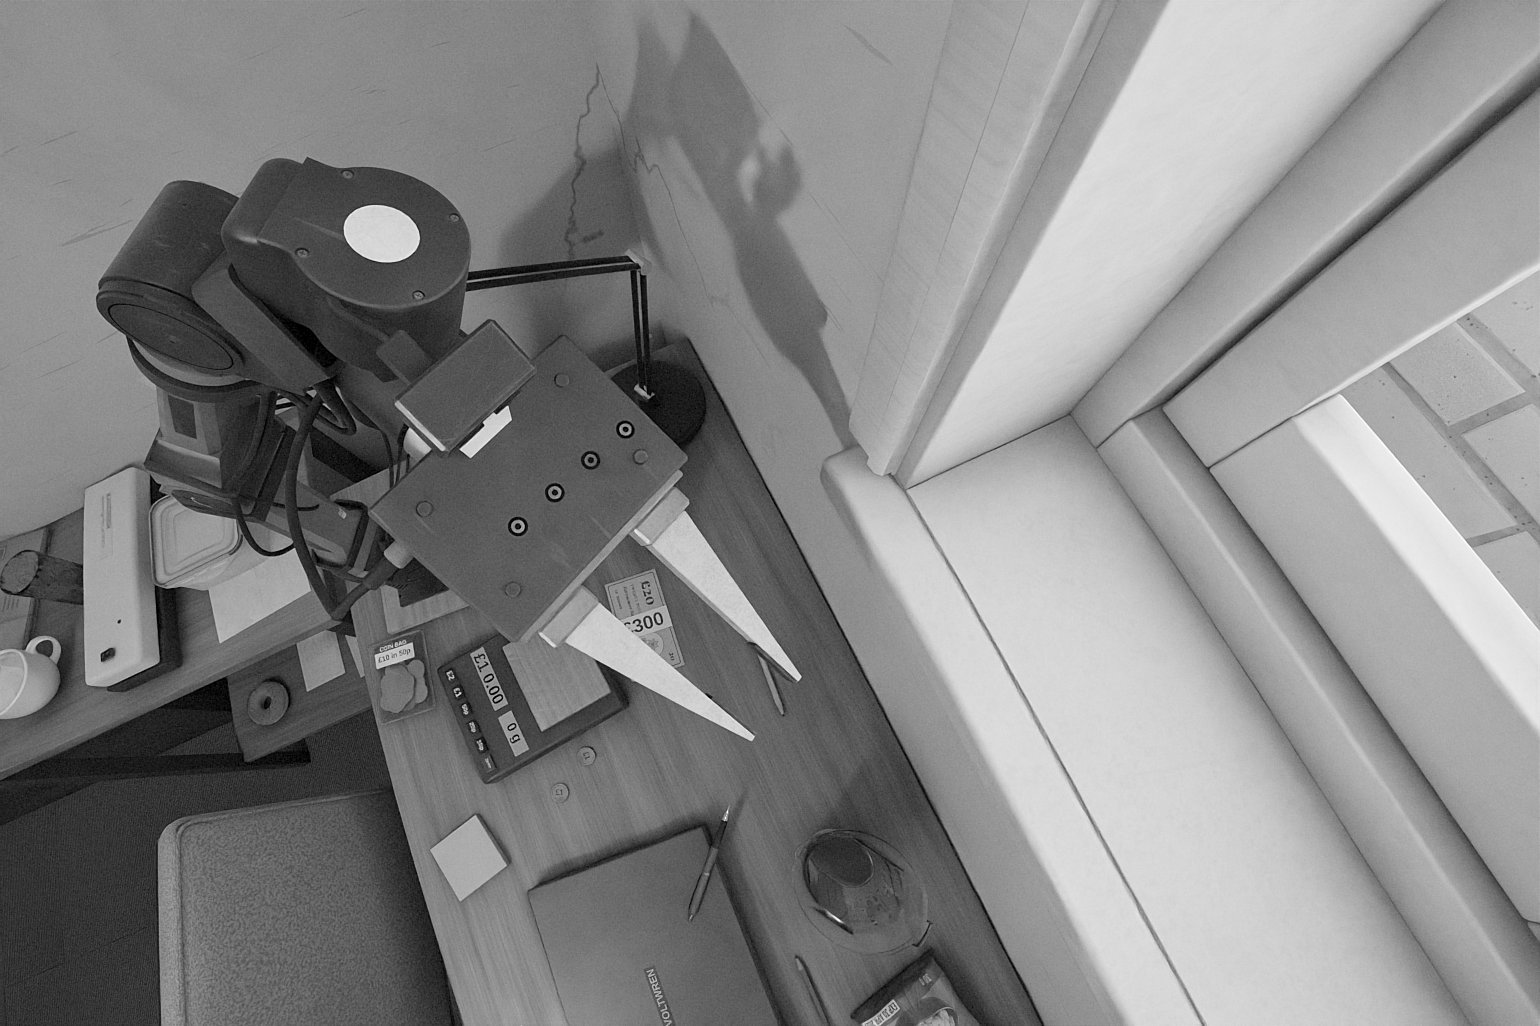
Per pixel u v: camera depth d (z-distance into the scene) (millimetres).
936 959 614
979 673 326
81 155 491
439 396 168
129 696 736
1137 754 306
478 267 844
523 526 231
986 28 137
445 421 169
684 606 766
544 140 713
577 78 660
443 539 219
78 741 729
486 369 174
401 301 171
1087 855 290
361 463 1068
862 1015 576
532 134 699
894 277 242
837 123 246
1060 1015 511
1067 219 166
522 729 687
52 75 433
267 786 1381
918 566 349
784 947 625
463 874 650
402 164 657
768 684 729
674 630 756
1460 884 240
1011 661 328
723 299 594
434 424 168
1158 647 326
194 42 464
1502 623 218
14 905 1280
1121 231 186
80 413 717
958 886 640
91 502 772
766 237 397
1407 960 262
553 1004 608
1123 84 123
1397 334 201
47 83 436
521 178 747
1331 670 278
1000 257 192
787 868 655
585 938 610
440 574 218
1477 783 231
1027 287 195
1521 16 128
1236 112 149
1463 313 192
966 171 172
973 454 365
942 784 590
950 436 311
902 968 612
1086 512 357
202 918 528
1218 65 128
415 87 588
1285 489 274
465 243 186
